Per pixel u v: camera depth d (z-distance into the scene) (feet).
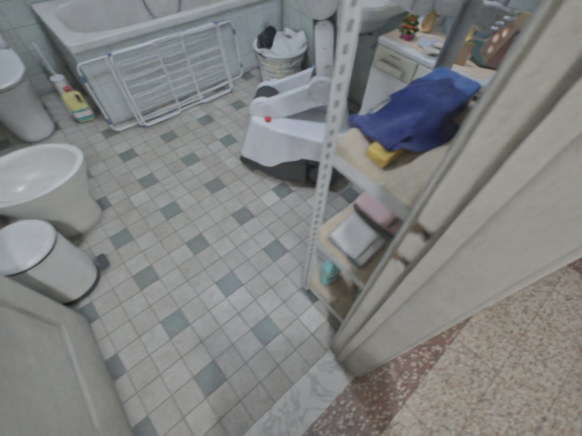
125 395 3.988
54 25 6.081
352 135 2.489
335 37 4.469
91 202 5.300
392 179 2.216
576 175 0.926
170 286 4.877
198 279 4.964
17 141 6.714
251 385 4.098
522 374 4.289
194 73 7.209
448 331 4.598
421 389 4.133
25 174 4.862
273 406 3.964
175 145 6.803
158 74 7.065
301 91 5.075
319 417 3.911
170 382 4.089
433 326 1.984
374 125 2.489
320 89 4.991
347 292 4.575
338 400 4.027
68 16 6.788
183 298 4.770
